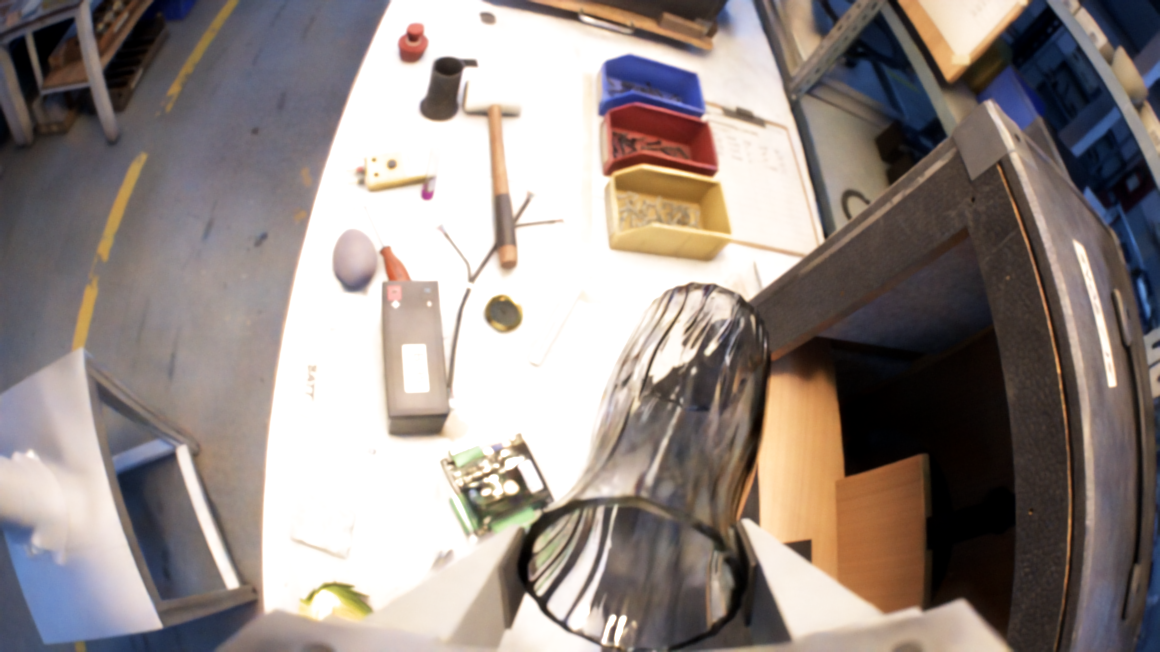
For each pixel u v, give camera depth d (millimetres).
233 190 1476
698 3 965
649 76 973
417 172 757
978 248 234
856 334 460
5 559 618
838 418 455
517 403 707
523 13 994
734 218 940
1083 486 144
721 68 1117
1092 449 146
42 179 1157
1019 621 153
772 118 1103
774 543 151
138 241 1296
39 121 1129
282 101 1646
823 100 1189
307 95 1686
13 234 1034
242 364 1315
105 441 568
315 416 615
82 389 544
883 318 429
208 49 1618
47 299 1074
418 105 831
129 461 971
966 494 449
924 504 330
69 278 1141
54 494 434
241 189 1487
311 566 544
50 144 1204
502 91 824
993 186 223
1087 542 131
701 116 927
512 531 174
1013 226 209
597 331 780
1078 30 397
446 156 811
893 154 1146
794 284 393
